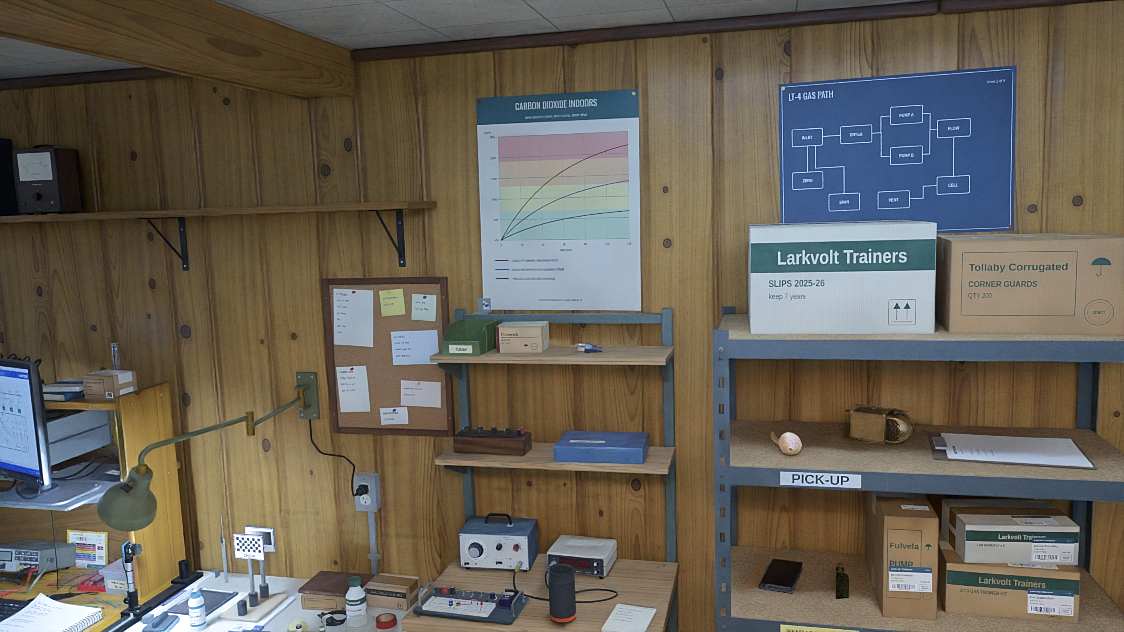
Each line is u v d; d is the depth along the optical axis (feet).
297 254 8.451
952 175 6.934
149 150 8.695
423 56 7.827
